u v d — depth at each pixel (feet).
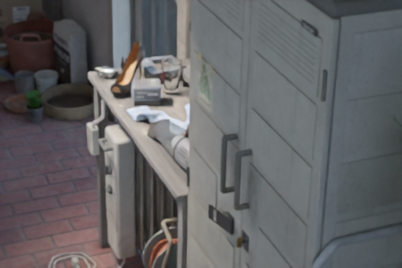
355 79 7.189
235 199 8.734
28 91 17.633
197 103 9.662
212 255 9.921
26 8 19.883
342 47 7.036
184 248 10.854
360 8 6.933
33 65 19.075
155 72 12.830
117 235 13.453
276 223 8.327
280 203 8.187
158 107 12.319
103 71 13.032
